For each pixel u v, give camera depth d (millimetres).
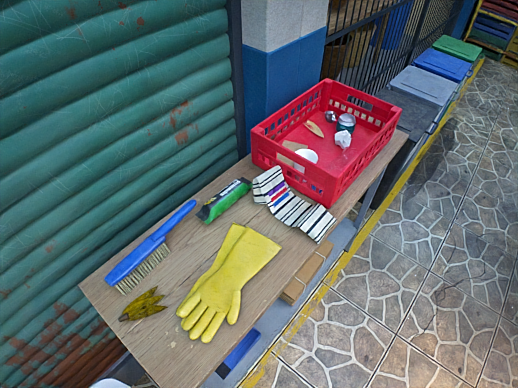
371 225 1853
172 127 860
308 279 1257
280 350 1371
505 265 1674
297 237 790
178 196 1041
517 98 3009
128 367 1290
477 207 1968
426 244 1769
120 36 606
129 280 674
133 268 664
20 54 471
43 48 498
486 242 1782
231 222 816
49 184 649
